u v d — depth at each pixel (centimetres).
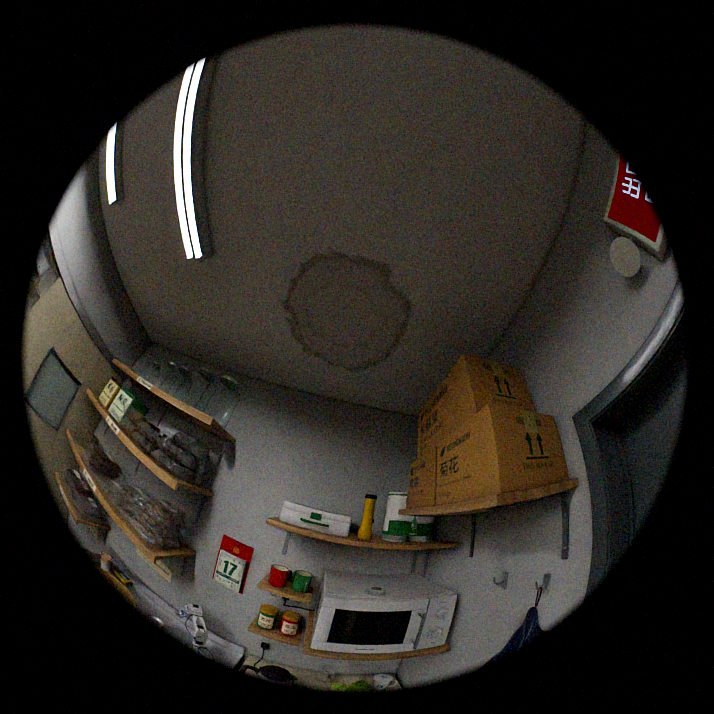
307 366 104.0
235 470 82.7
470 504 25.5
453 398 50.7
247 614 28.2
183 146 22.3
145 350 120.3
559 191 23.5
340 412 117.0
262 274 68.3
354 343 86.4
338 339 86.4
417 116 23.7
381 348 85.7
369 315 74.7
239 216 51.3
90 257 38.1
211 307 84.8
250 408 109.1
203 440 88.6
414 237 51.0
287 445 98.4
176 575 28.7
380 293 67.2
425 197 41.5
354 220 50.4
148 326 111.3
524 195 30.7
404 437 110.3
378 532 72.4
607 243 15.3
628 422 15.5
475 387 42.9
